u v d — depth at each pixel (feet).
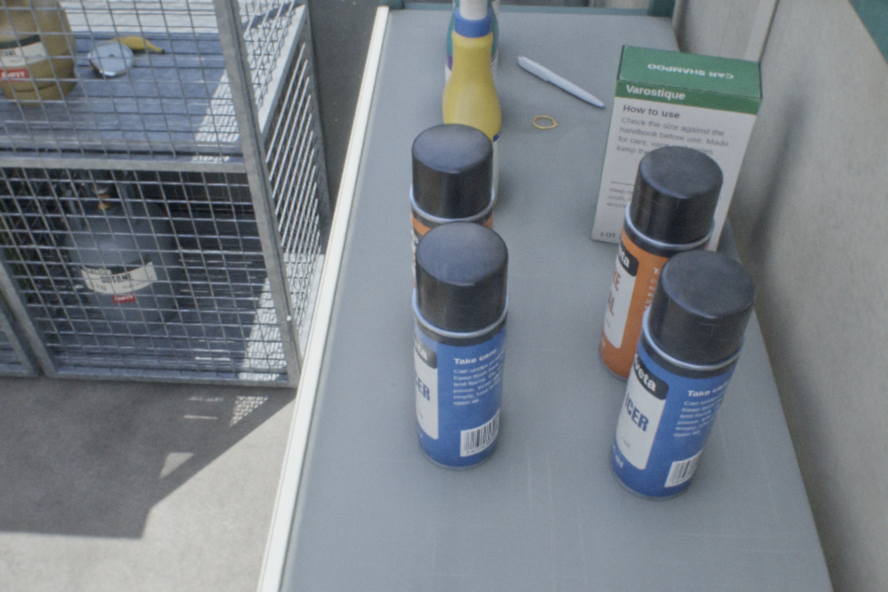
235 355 7.477
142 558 6.383
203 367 7.420
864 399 1.951
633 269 2.072
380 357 2.399
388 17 3.780
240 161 5.712
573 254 2.699
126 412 7.333
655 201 1.915
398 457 2.167
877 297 1.905
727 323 1.637
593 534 2.017
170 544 6.466
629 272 2.091
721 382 1.774
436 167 1.943
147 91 6.106
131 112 5.925
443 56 3.543
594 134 3.156
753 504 2.073
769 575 1.943
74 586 6.222
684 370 1.732
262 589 1.898
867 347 1.946
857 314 2.003
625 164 2.514
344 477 2.125
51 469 6.925
